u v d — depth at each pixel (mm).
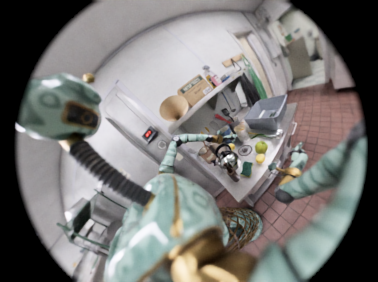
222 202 1035
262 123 448
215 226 68
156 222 65
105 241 681
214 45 496
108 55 271
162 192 108
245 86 702
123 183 102
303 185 59
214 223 72
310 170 52
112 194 614
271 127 400
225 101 753
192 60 529
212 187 1090
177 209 82
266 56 654
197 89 502
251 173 361
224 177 508
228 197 1029
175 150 375
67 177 401
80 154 60
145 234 53
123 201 679
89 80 56
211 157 681
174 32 358
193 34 403
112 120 507
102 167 84
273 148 340
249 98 750
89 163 69
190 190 129
